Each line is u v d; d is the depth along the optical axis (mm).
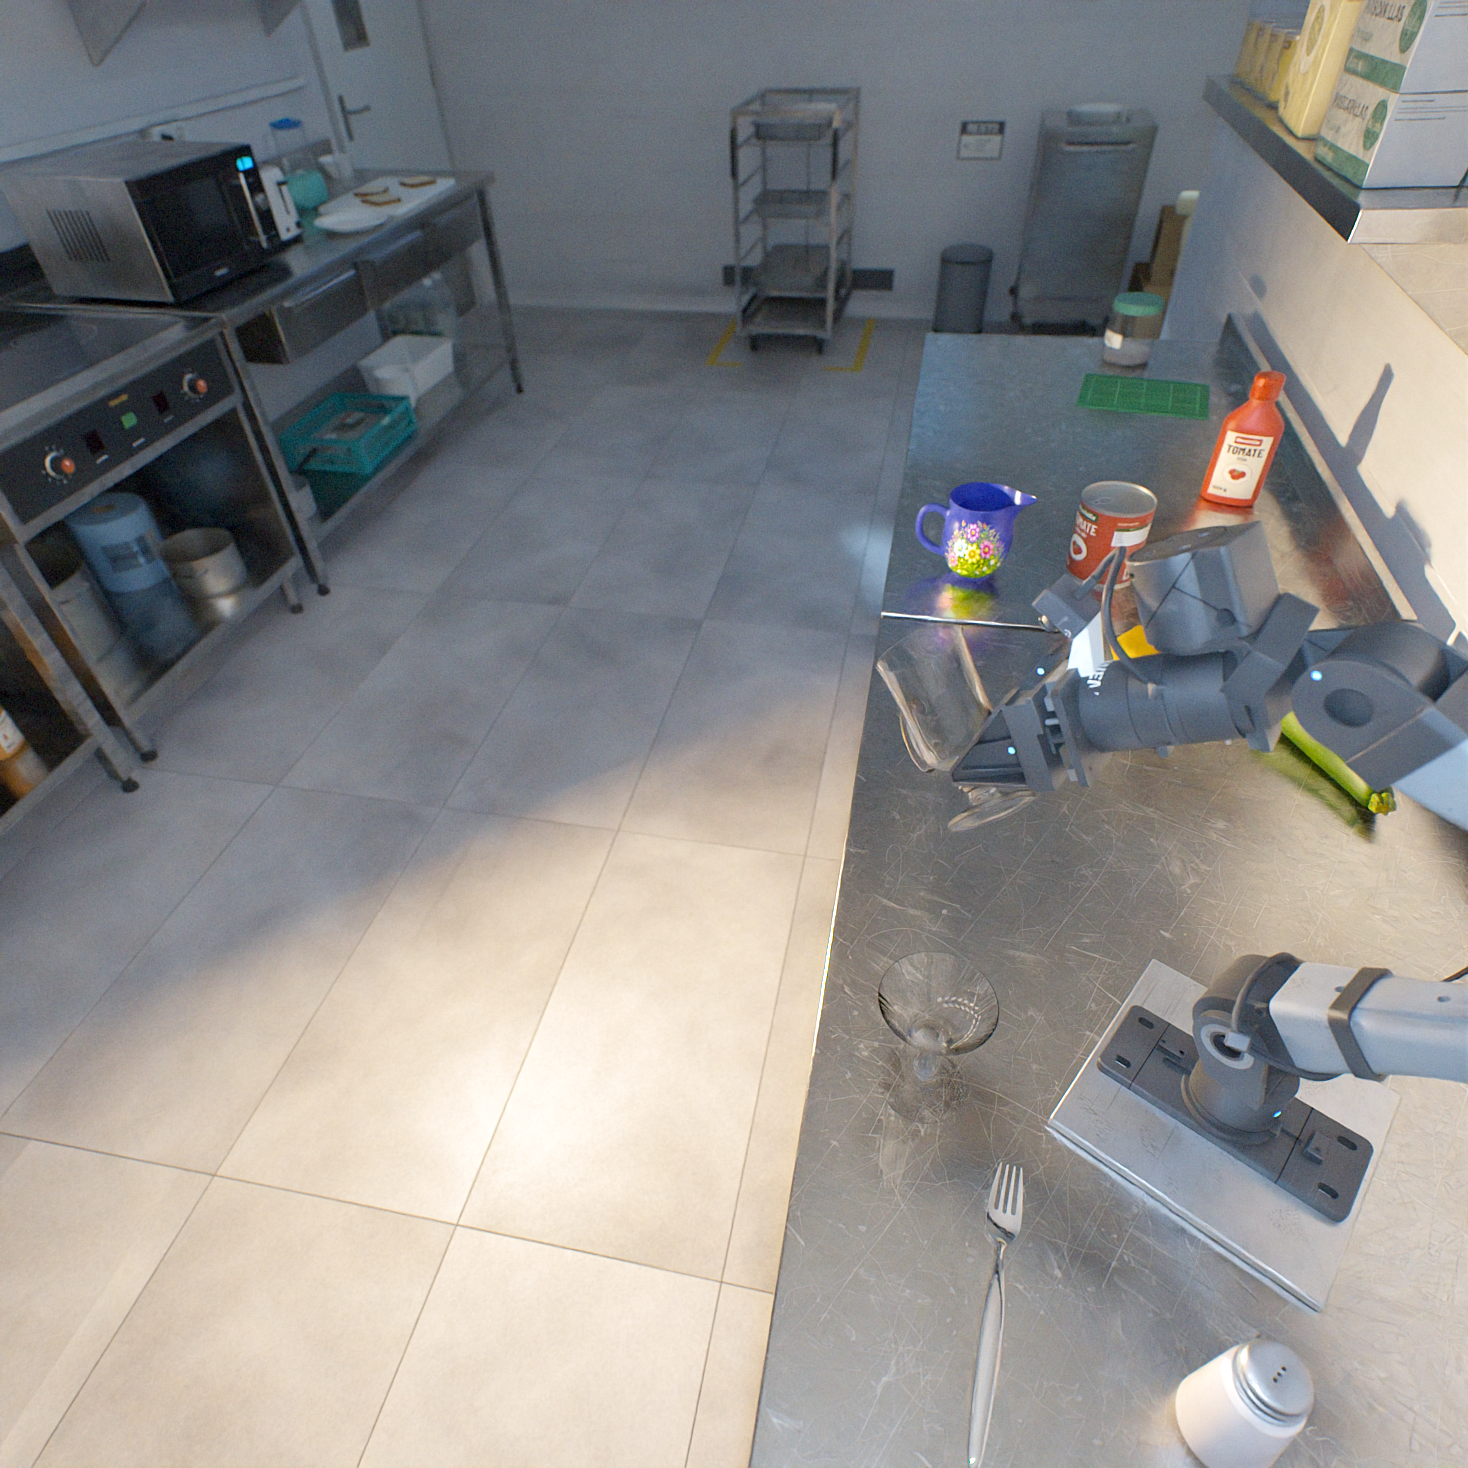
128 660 2462
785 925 1988
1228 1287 672
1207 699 571
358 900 2075
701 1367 1392
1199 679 574
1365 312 1526
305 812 2288
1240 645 543
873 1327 659
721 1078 1731
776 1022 1815
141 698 2345
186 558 2763
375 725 2530
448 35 4531
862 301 4922
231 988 1914
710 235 4863
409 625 2889
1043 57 4129
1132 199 4008
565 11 4372
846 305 4737
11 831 2271
